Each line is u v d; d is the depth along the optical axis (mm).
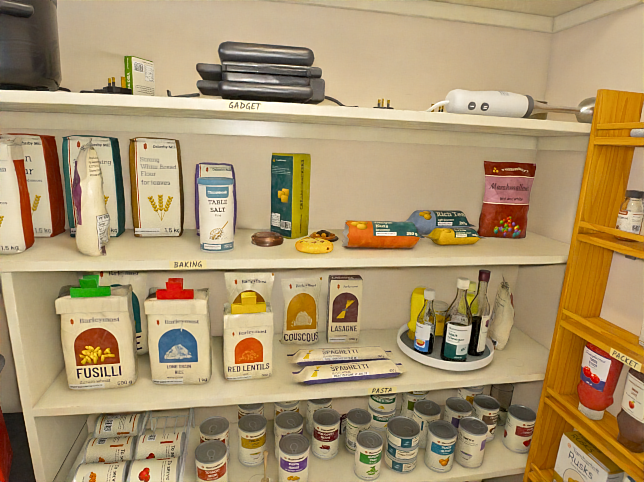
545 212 1160
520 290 1269
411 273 1215
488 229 1098
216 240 837
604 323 936
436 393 1338
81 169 755
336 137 1060
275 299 1157
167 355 883
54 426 893
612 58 932
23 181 783
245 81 746
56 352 912
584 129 874
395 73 1066
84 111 865
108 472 903
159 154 914
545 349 1142
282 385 925
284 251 877
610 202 902
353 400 1286
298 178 968
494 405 1181
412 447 1039
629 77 890
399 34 1044
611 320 944
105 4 910
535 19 1079
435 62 1078
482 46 1090
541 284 1177
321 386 928
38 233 903
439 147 1137
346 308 1111
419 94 1091
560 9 1026
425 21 1048
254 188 1072
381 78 1063
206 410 1201
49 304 882
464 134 1121
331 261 840
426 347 1043
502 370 1024
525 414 1142
